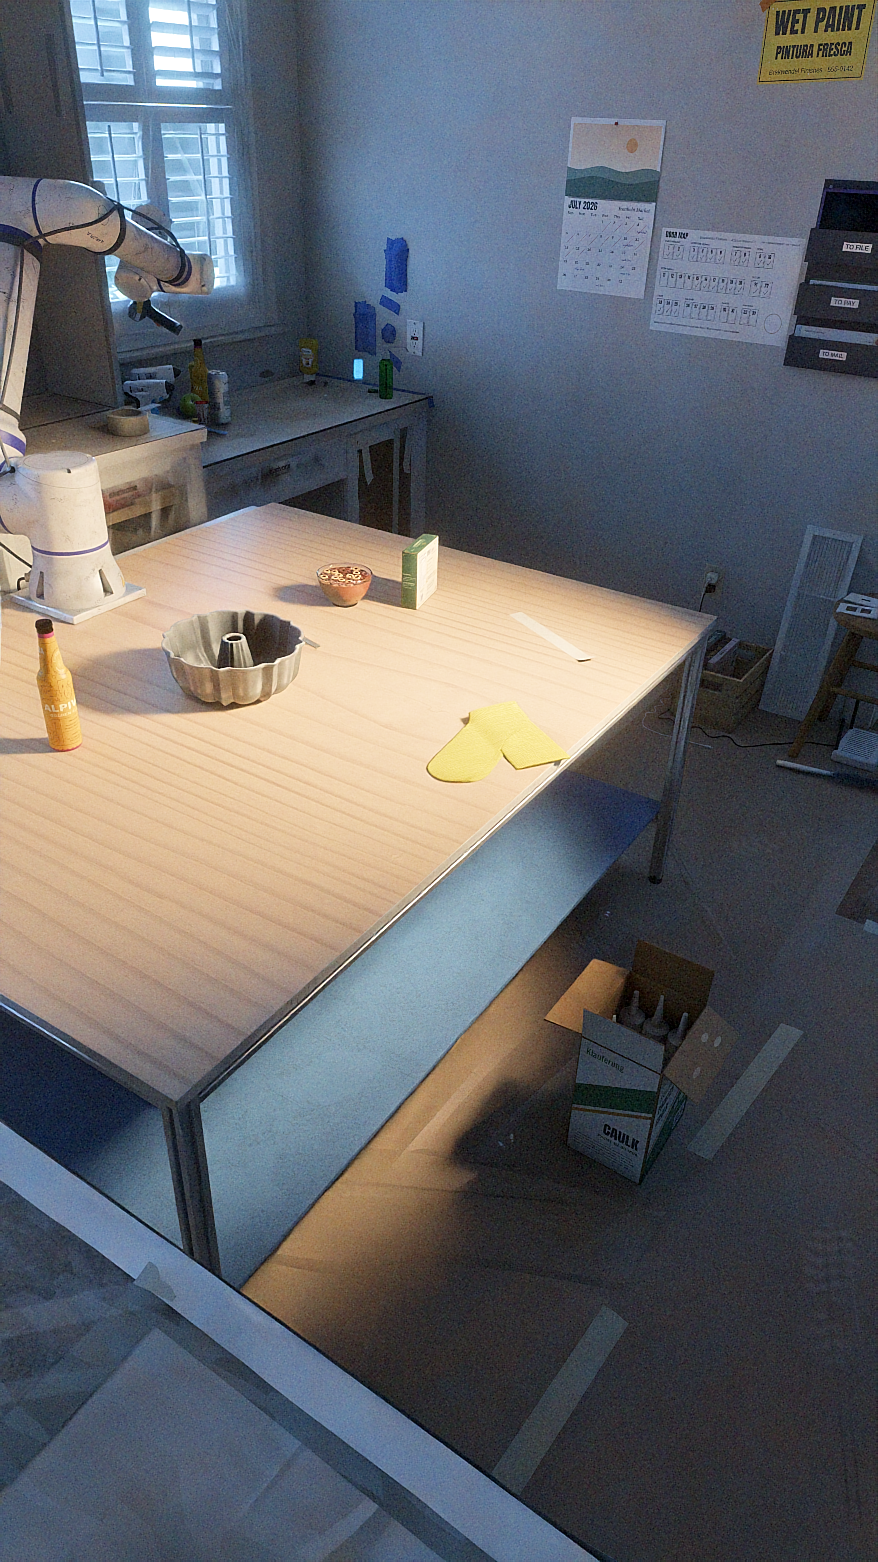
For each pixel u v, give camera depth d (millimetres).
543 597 2433
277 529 2765
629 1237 1884
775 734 3436
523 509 3875
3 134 2864
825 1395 1669
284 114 3644
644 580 3726
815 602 3378
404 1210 1916
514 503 3886
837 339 3043
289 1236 1866
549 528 3849
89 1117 1789
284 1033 1961
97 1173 1697
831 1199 1966
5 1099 1816
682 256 3191
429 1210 1917
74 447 2719
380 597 2405
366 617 2309
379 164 3610
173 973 1351
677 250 3191
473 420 3832
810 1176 2007
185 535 2705
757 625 3565
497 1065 2211
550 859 2441
